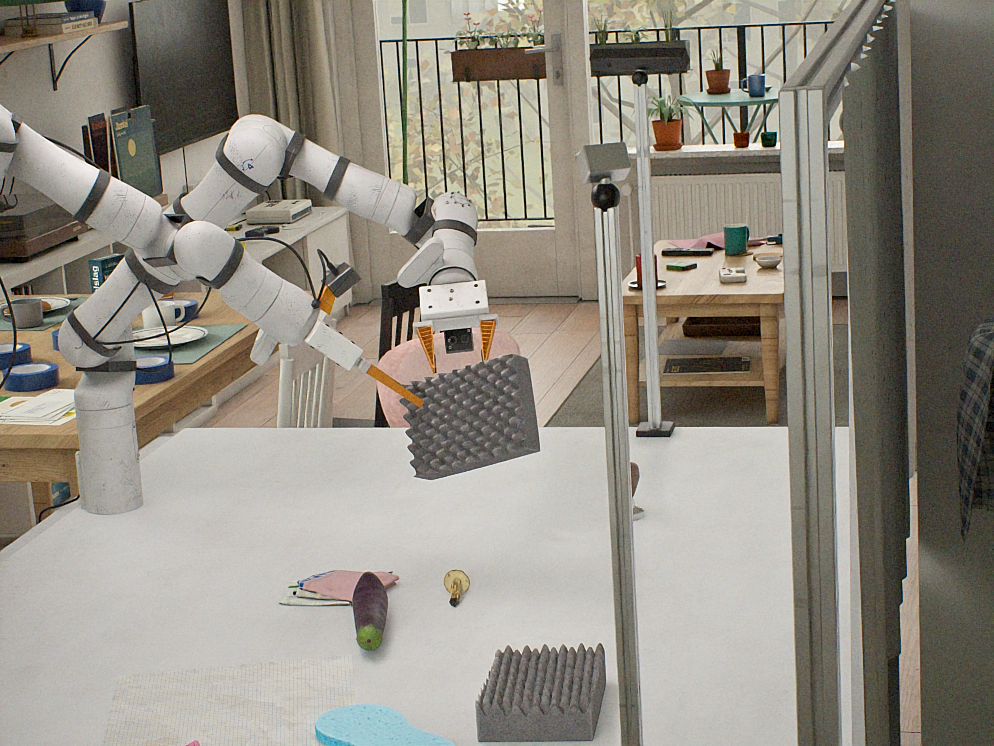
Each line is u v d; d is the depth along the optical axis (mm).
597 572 2964
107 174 2705
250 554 3139
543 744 2390
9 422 4239
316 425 4485
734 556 2996
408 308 4837
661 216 8601
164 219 2779
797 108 1879
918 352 2985
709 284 6826
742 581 2890
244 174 3151
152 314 5001
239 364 5003
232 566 3088
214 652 2743
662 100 8421
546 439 3676
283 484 3497
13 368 4565
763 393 7147
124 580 3054
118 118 6680
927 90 2898
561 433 3709
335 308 8654
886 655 2249
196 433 3862
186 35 7943
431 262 3088
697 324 7598
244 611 2892
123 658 2741
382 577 2949
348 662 2678
